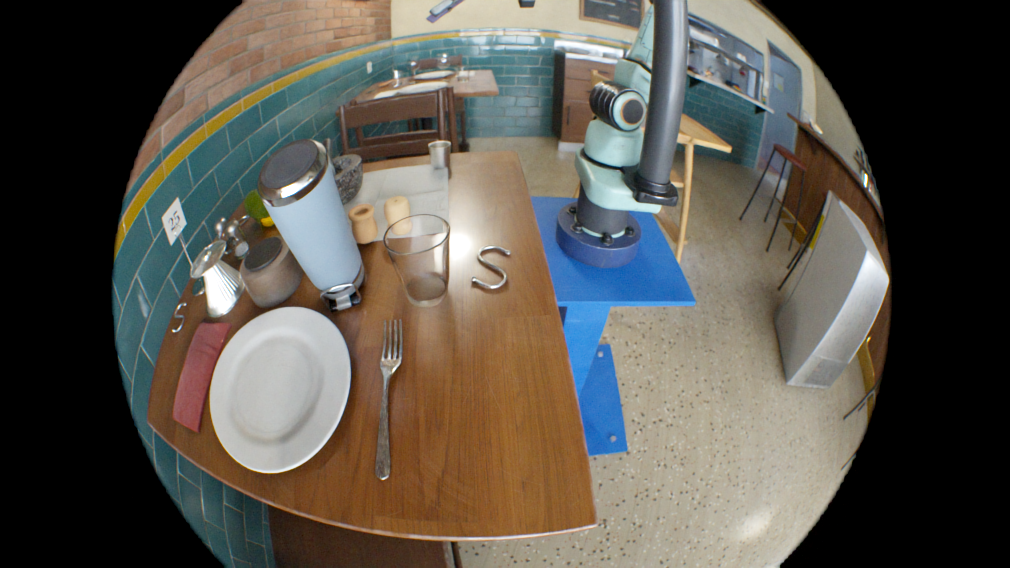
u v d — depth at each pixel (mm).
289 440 284
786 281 1590
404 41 2099
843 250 692
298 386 341
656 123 388
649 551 715
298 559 357
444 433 326
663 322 1391
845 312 688
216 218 608
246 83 574
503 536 248
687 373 1201
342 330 417
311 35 861
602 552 744
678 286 591
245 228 616
